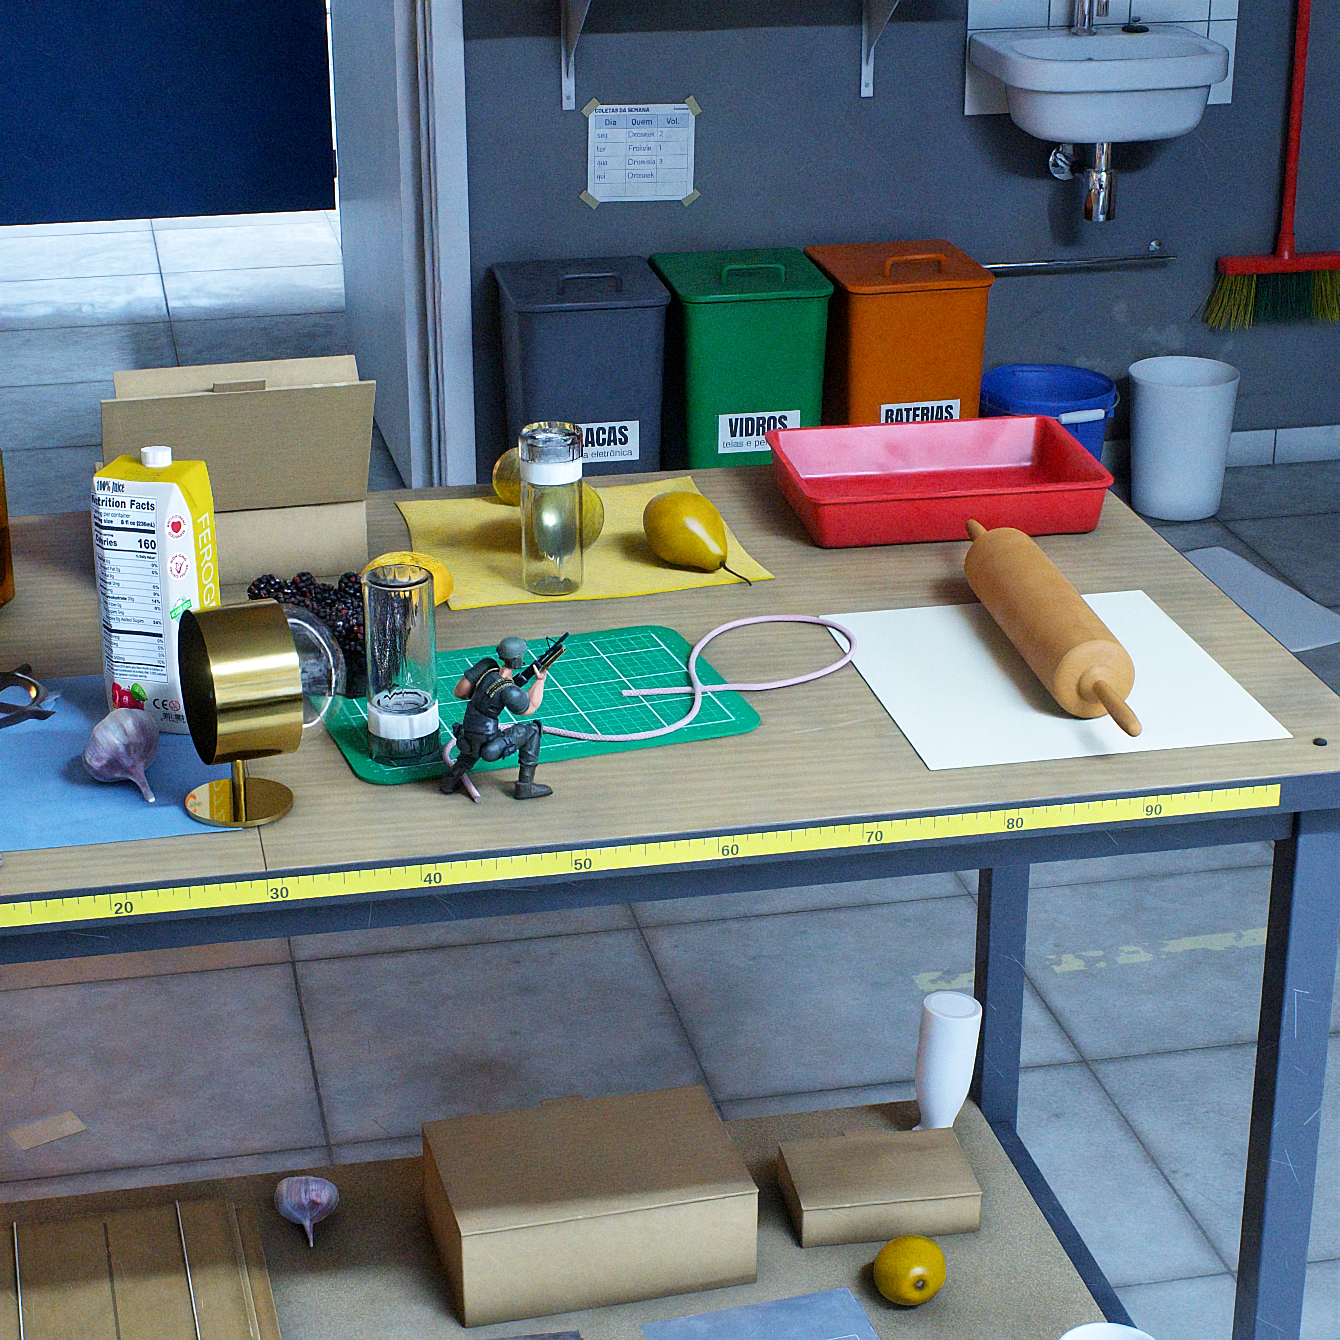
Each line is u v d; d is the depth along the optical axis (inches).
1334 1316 115.04
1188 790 77.58
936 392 195.78
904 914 147.87
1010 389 207.11
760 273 194.44
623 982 141.12
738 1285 101.57
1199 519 205.22
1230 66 204.53
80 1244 100.68
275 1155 126.37
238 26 266.86
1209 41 195.79
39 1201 106.71
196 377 86.27
